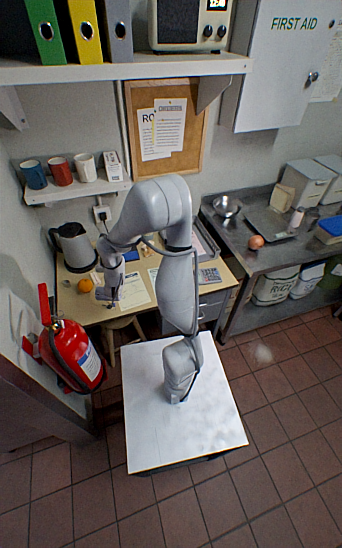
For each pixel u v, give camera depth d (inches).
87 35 25.01
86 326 40.15
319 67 37.44
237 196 58.04
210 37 29.66
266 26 31.53
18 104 33.56
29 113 34.77
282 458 51.51
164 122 40.83
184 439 29.69
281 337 70.72
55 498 47.00
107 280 31.25
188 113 41.07
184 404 32.33
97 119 37.99
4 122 34.60
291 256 44.74
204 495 47.46
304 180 50.81
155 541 43.28
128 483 48.57
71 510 45.90
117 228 21.05
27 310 30.73
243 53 34.30
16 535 43.64
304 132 51.91
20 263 32.12
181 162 47.13
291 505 46.62
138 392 33.30
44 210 45.90
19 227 35.01
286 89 38.25
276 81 36.89
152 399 32.72
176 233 18.28
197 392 33.37
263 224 49.98
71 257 45.17
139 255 51.37
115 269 29.36
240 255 44.80
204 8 27.68
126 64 25.62
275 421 56.17
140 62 26.05
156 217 15.14
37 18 21.44
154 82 36.12
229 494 47.60
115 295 32.74
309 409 57.95
